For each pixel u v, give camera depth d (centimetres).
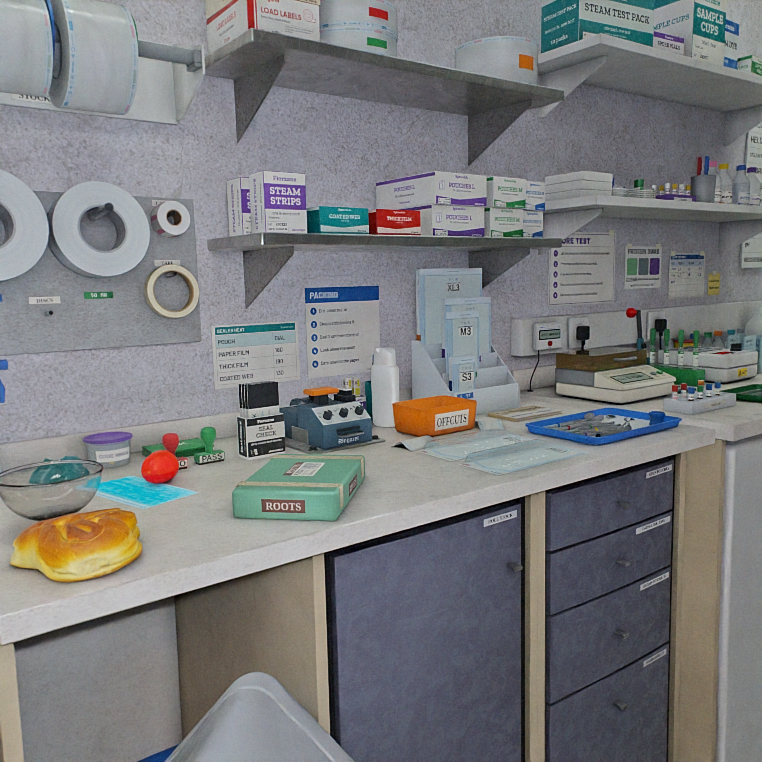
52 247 125.1
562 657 135.4
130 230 128.9
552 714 135.4
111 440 126.2
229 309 149.1
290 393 159.6
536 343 196.6
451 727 119.2
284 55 128.7
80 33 108.8
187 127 140.4
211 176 144.1
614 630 143.9
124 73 113.8
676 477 153.7
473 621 120.0
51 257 127.1
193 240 141.8
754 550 164.4
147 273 137.1
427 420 143.8
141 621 143.2
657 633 153.7
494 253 179.3
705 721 163.6
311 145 156.7
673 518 155.1
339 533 94.7
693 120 239.4
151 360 140.6
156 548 88.4
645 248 230.5
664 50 184.1
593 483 135.7
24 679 131.5
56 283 128.0
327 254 161.7
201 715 140.9
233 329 149.7
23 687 131.5
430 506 103.8
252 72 138.4
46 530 82.4
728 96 225.9
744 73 206.6
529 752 132.3
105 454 126.5
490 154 187.8
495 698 125.2
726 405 170.5
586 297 215.8
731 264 262.2
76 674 136.8
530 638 129.1
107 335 133.9
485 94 160.6
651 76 199.8
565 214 192.9
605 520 138.8
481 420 161.6
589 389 181.6
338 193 161.9
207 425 147.0
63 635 134.7
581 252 212.4
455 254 184.1
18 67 107.0
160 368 141.8
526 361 203.7
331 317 163.6
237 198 138.8
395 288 173.9
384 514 99.0
